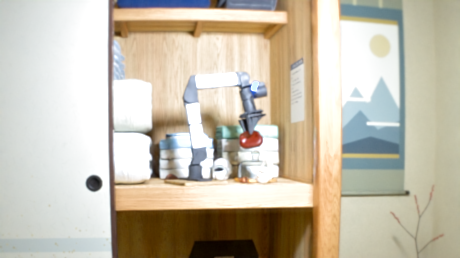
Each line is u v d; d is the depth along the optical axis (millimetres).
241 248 2467
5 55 1633
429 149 2386
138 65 2562
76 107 1681
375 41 2283
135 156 1900
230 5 2190
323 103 1740
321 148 1765
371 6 2258
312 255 1881
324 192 1782
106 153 1711
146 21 2336
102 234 1747
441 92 2295
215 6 2454
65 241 1738
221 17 2180
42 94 1664
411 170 2391
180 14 2163
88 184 1718
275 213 2604
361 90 2308
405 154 2377
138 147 1910
